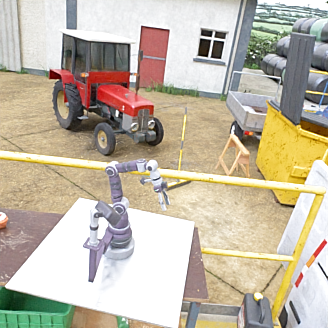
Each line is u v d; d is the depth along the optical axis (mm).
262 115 6437
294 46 4421
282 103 4867
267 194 5356
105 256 1506
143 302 1301
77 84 6373
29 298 1880
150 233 1713
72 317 1792
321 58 13590
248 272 3590
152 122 5907
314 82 12752
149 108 5756
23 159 1681
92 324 1786
